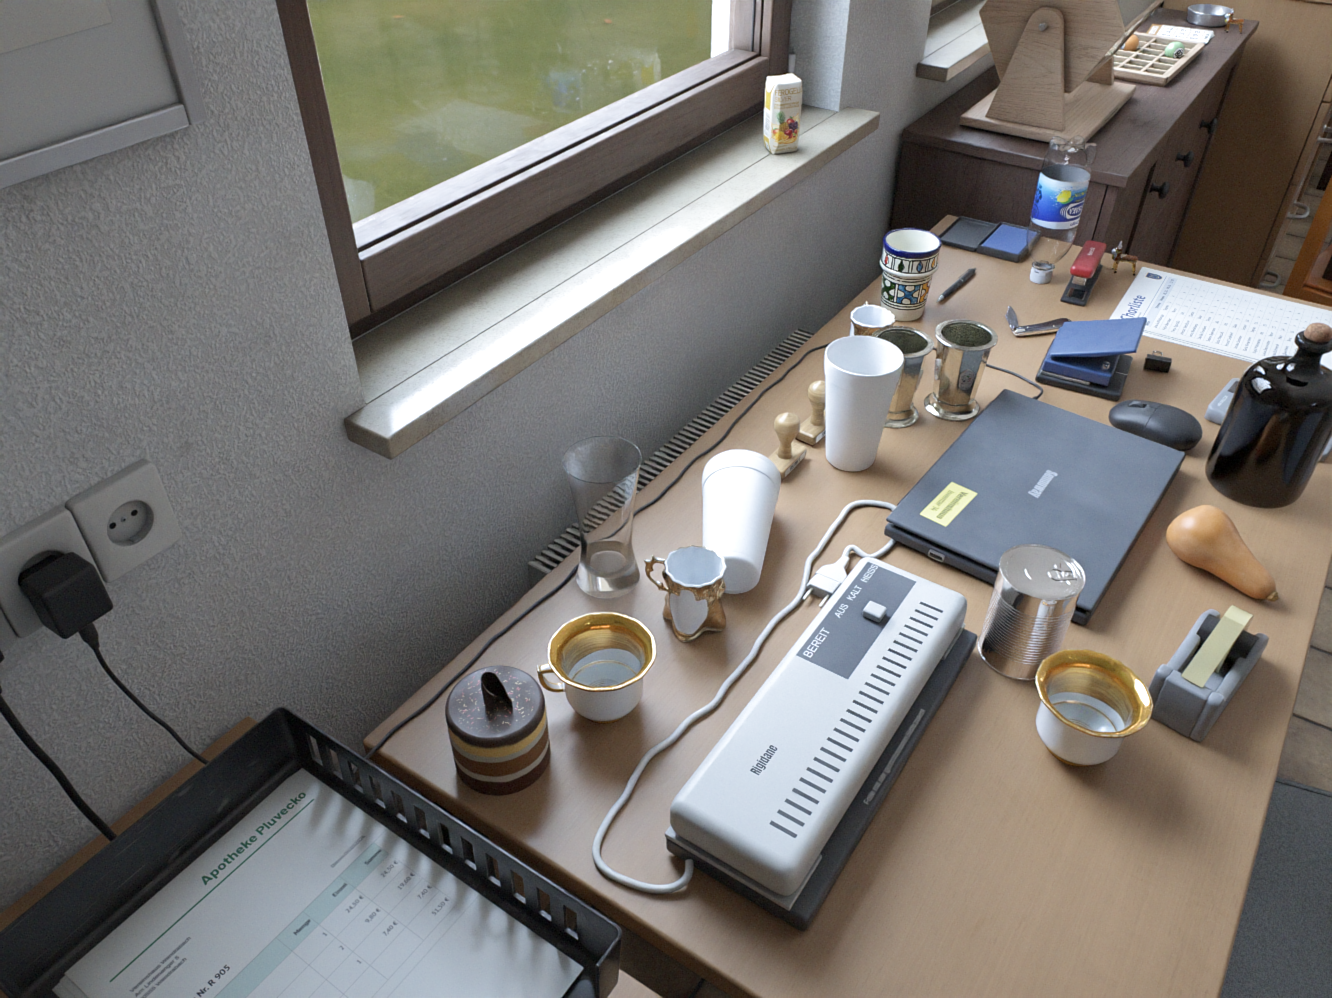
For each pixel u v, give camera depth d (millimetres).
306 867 781
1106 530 1117
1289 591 1083
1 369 692
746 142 1528
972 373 1291
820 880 801
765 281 1634
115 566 806
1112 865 837
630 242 1263
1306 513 1182
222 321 823
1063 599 920
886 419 1321
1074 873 831
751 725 862
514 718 862
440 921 747
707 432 1313
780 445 1233
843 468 1245
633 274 1197
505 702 875
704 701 971
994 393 1381
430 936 738
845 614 962
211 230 786
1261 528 1162
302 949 731
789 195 1597
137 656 870
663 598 1079
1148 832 860
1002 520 1128
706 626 1031
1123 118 1896
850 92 1649
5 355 690
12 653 772
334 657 1083
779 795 808
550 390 1241
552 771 911
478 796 891
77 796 800
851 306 1570
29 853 849
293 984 712
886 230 2008
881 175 1885
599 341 1293
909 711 931
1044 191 1528
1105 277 1641
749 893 801
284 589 986
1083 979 764
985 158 1800
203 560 892
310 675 1061
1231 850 847
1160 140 1818
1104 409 1350
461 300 1149
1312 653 2004
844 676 903
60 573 738
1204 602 1071
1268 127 2549
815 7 1568
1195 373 1417
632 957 1537
